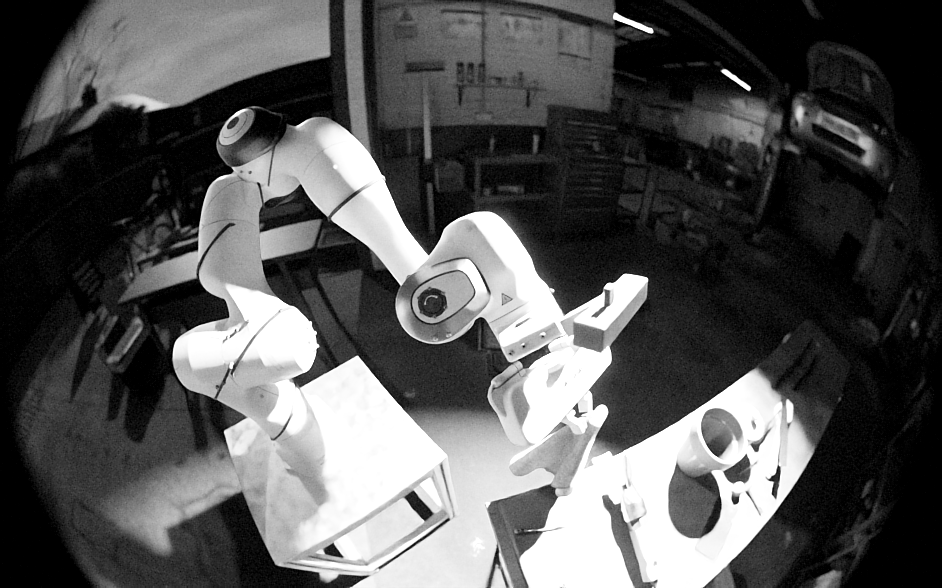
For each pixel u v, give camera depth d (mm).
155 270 1128
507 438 1293
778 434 428
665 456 488
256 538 757
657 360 1628
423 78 1919
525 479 1117
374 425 618
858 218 2168
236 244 342
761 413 507
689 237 2418
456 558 832
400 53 1890
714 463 355
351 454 553
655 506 402
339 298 2177
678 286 2289
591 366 375
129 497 583
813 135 1254
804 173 3481
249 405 358
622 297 259
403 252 451
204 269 314
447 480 652
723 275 2460
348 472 517
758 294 2173
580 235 3062
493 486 1097
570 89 2375
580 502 440
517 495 489
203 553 582
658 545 333
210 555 592
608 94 2457
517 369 333
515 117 2468
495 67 2135
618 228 3270
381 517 962
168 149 3435
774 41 1527
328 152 341
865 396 792
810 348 645
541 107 2449
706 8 1634
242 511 843
